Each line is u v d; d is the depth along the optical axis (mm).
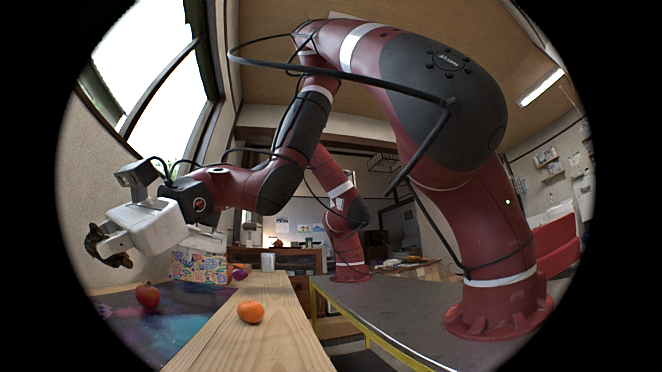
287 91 1748
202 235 484
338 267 789
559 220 893
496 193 207
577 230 933
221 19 673
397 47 135
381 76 157
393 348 185
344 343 1105
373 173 4146
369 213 698
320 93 398
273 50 1257
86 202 186
